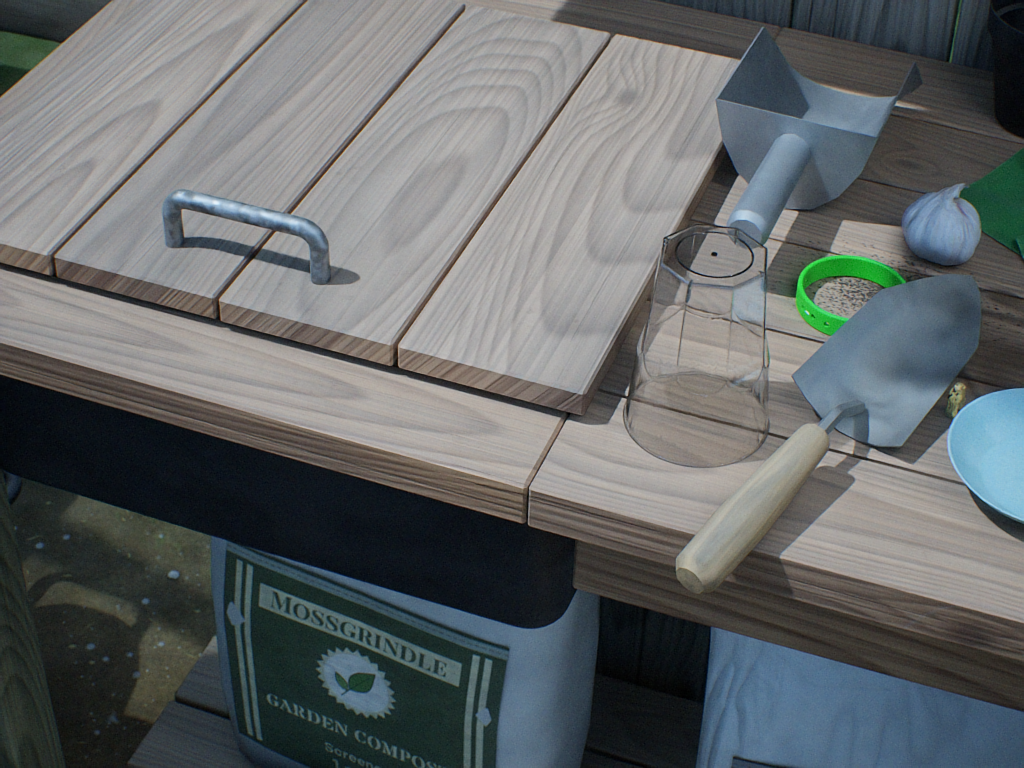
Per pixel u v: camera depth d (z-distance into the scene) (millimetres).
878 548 988
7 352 1113
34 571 2217
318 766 1706
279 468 1194
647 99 1297
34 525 2279
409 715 1594
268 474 1201
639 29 1426
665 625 1878
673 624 1873
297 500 1205
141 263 1132
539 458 1039
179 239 1142
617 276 1133
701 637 1870
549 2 1457
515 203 1192
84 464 1264
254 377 1088
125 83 1300
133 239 1152
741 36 1422
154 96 1286
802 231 1218
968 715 1412
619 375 1097
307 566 1571
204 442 1205
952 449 1021
